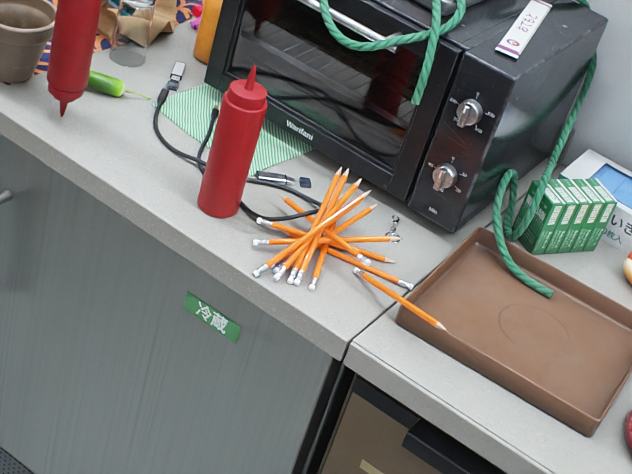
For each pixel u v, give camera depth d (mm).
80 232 1608
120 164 1531
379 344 1380
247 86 1406
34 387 1812
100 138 1567
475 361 1379
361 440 1471
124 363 1664
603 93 1765
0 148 1635
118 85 1644
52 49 1507
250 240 1475
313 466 1632
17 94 1599
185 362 1590
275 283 1420
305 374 1472
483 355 1369
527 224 1571
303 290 1423
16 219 1676
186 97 1704
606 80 1754
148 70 1740
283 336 1468
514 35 1518
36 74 1651
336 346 1383
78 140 1550
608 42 1729
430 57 1449
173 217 1471
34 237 1668
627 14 1696
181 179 1540
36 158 1600
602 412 1381
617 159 1794
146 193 1496
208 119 1671
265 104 1425
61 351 1737
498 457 1312
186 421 1637
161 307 1574
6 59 1578
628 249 1677
